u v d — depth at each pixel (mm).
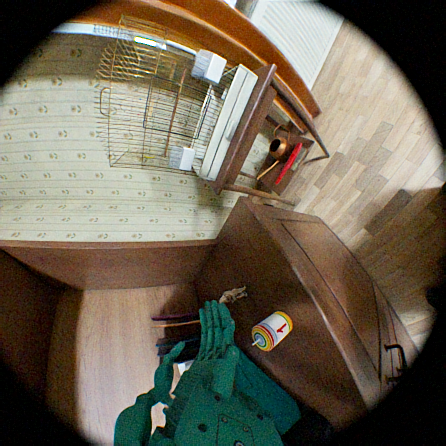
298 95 410
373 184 321
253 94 251
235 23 144
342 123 392
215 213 1052
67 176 484
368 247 352
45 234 363
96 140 448
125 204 760
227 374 69
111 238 545
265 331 115
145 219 732
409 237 178
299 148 486
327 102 423
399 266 206
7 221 250
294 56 272
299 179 740
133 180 714
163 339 262
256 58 243
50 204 479
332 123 445
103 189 662
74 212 537
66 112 276
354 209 424
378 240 309
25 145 237
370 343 71
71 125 329
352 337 80
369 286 217
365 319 109
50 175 418
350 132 368
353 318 107
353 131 352
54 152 360
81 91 251
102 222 585
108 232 560
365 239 370
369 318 113
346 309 120
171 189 874
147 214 770
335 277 179
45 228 380
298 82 333
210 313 164
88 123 369
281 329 117
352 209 435
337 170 490
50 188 462
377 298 180
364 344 71
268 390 117
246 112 290
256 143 786
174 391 71
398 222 224
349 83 258
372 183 325
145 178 738
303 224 326
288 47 239
